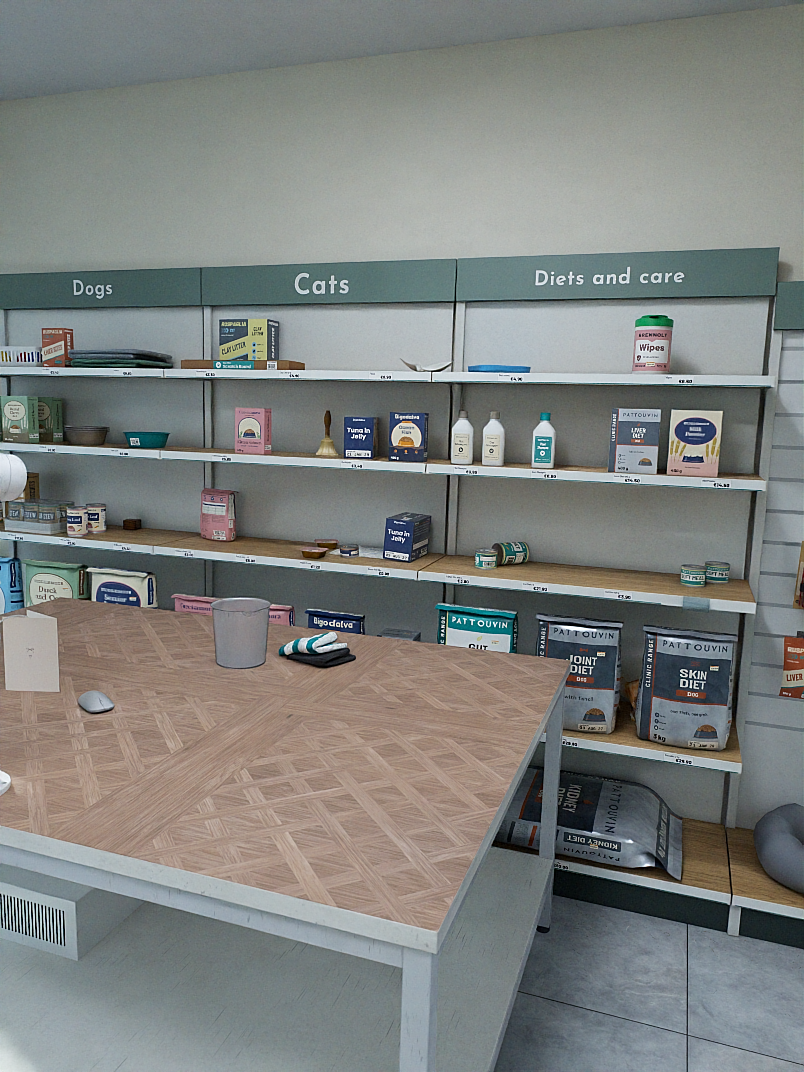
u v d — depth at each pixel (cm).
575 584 248.1
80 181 329.9
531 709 190.2
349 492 304.9
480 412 284.6
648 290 258.3
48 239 338.6
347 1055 160.7
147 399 328.7
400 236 289.5
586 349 270.1
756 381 229.4
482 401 283.9
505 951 193.1
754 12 244.9
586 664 248.7
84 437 314.4
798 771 265.6
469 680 209.6
